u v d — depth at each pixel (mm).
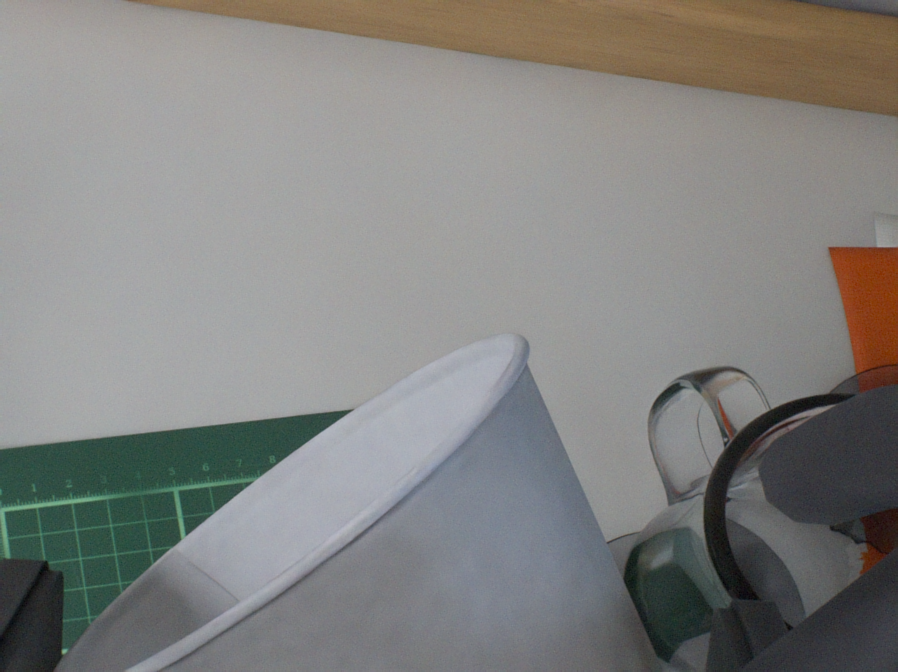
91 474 544
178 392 561
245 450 555
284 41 613
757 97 639
